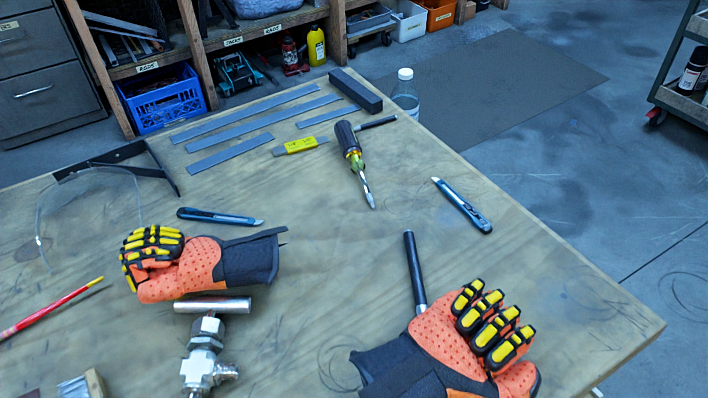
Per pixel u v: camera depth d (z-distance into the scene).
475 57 2.647
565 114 2.268
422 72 2.558
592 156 2.056
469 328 0.543
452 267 0.687
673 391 1.359
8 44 1.959
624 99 2.336
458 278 0.673
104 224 0.766
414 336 0.543
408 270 0.686
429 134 0.898
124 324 0.640
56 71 2.108
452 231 0.733
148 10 2.273
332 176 0.827
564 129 2.190
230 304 0.620
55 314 0.654
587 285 0.659
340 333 0.620
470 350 0.537
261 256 0.623
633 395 1.354
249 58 2.692
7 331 0.626
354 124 0.927
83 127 2.320
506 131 2.193
